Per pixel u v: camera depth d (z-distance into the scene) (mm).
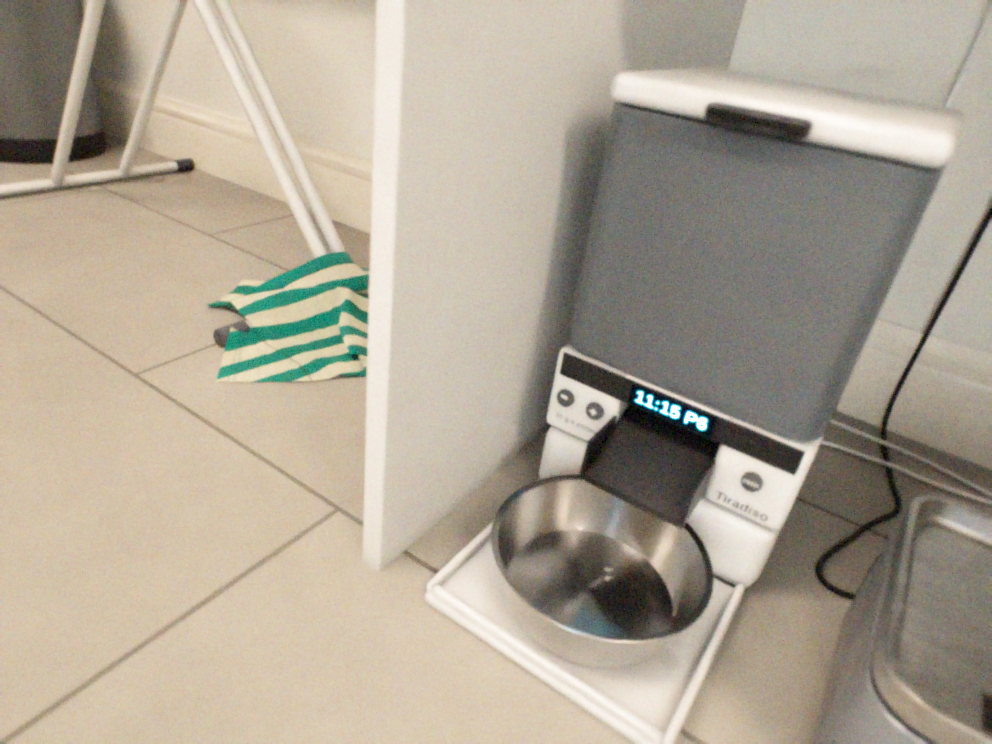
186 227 1065
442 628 463
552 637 424
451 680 429
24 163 1251
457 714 410
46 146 1253
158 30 1290
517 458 641
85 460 570
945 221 674
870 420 771
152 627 438
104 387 665
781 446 447
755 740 416
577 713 419
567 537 534
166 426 622
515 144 434
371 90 1041
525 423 630
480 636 454
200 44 1234
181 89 1315
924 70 640
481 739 398
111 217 1066
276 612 459
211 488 558
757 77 517
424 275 404
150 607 451
